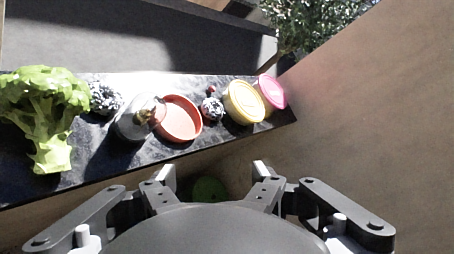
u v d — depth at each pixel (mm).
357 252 88
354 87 974
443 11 779
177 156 612
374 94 933
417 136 866
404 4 839
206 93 799
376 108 935
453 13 765
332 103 1037
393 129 909
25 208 505
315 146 1112
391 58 883
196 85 784
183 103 707
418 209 894
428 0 798
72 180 436
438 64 804
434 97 822
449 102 800
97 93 513
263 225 53
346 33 966
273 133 1245
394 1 855
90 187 593
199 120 697
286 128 1194
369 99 946
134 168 523
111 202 122
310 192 126
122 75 613
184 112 693
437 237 869
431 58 813
